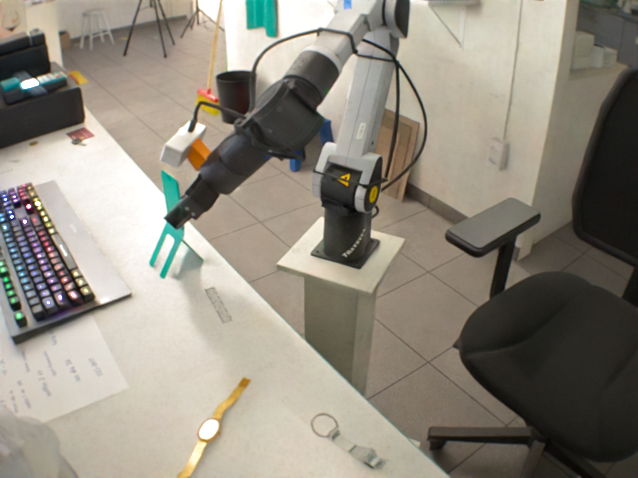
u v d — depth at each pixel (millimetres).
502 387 976
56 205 884
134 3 6216
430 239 2216
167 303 683
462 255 2120
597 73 1897
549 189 2049
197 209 614
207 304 684
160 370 583
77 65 4883
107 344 614
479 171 2104
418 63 2170
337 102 2738
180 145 620
